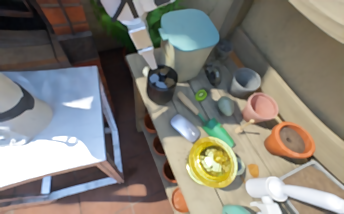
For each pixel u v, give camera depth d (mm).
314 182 595
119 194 1308
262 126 707
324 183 599
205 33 606
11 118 523
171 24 605
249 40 781
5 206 846
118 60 1829
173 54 610
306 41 623
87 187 1181
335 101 611
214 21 989
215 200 570
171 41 574
